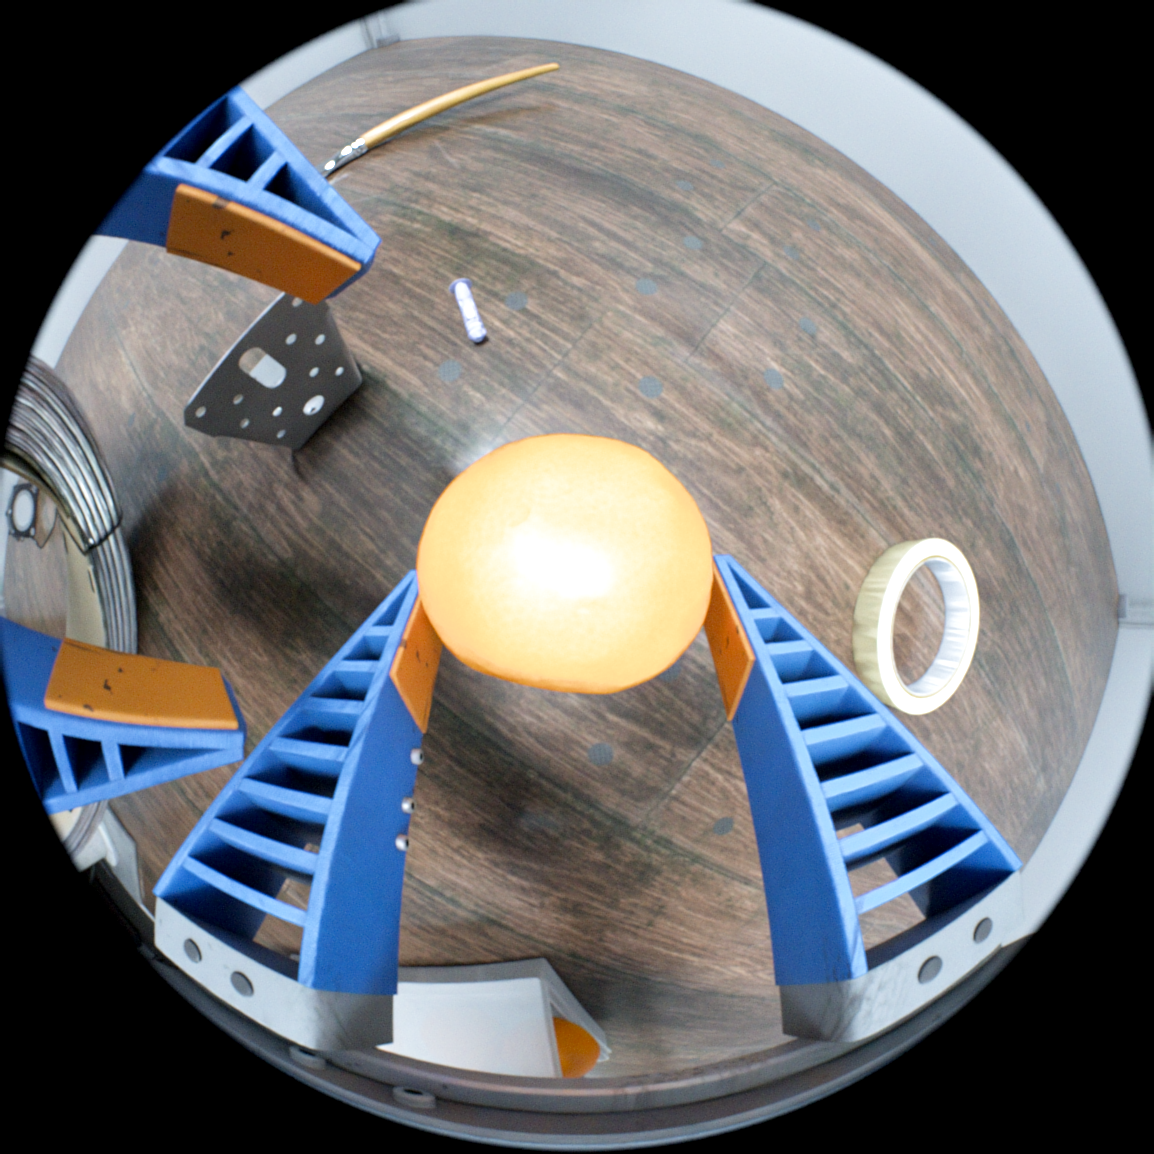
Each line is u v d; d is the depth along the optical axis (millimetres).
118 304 187
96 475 118
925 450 218
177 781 187
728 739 206
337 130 203
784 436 212
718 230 214
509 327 206
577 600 67
